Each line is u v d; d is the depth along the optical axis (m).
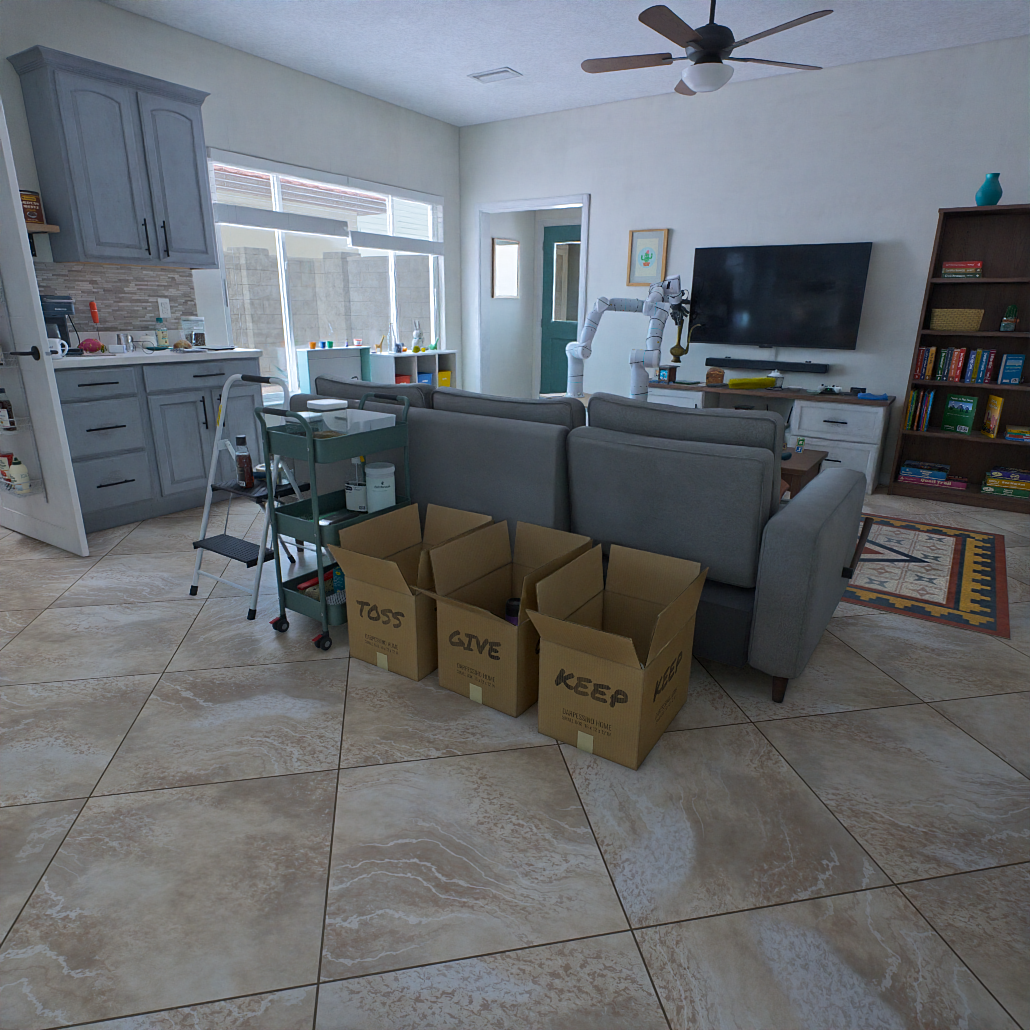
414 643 2.189
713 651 2.187
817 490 2.309
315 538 2.311
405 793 1.722
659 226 5.323
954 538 3.714
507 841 1.573
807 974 1.269
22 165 3.492
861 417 4.476
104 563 3.185
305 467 3.092
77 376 3.318
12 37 3.365
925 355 4.313
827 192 4.631
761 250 4.864
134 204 3.675
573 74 4.675
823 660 2.409
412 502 2.761
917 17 3.681
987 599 2.931
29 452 3.266
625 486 2.256
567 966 1.277
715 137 4.939
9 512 3.558
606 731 1.838
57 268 3.698
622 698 1.781
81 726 1.970
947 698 2.184
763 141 4.772
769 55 4.267
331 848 1.544
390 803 1.686
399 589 2.150
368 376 5.576
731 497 2.062
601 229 5.594
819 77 4.495
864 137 4.438
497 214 6.788
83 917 1.362
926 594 2.972
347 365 5.474
